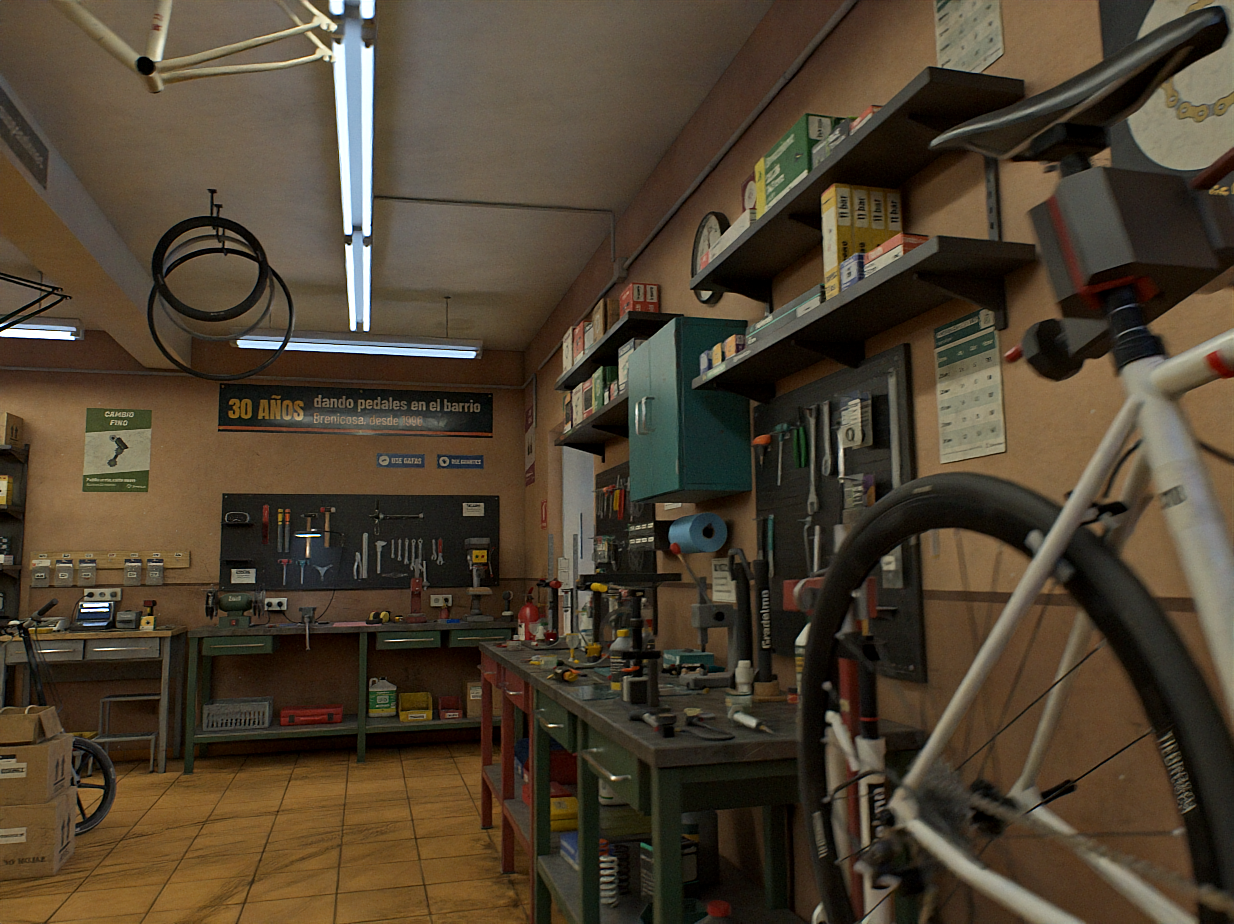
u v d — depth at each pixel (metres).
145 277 5.353
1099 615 0.736
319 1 2.847
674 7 2.902
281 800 5.180
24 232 4.018
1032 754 0.902
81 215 4.154
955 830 0.892
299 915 3.430
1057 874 1.643
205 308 6.110
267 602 6.659
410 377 7.159
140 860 4.119
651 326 3.667
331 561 6.832
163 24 2.127
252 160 3.935
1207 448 0.679
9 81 3.282
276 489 6.806
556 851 3.172
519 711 6.462
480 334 6.877
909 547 2.074
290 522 6.788
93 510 6.472
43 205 3.729
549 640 4.267
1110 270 0.705
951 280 1.780
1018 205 1.774
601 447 4.844
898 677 2.107
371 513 6.946
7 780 3.917
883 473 2.184
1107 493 0.742
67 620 6.273
